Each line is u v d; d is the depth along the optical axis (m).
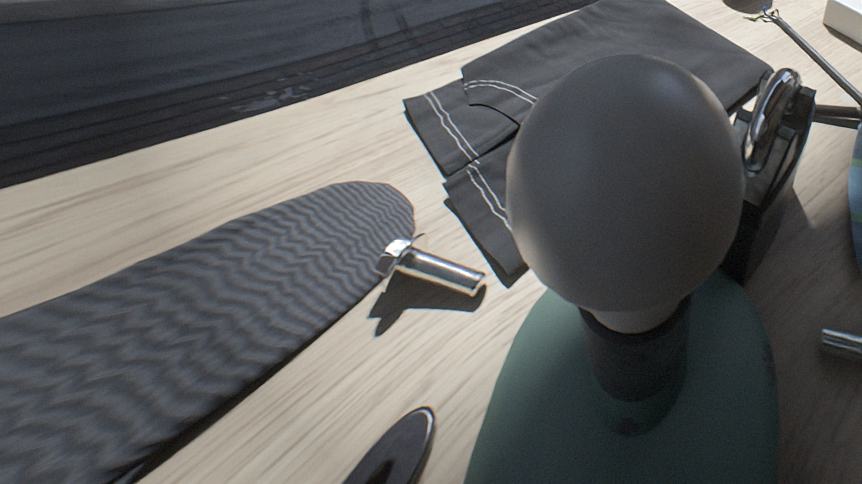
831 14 0.455
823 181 0.303
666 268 0.089
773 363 0.191
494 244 0.244
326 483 0.190
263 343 0.215
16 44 1.579
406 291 0.227
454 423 0.192
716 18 0.463
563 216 0.085
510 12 1.835
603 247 0.085
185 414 0.205
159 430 0.204
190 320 0.225
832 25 0.458
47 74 1.475
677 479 0.159
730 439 0.166
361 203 0.257
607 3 0.436
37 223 0.278
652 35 0.409
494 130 0.313
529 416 0.169
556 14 1.844
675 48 0.398
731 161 0.102
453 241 0.248
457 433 0.191
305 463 0.194
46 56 1.534
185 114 1.330
